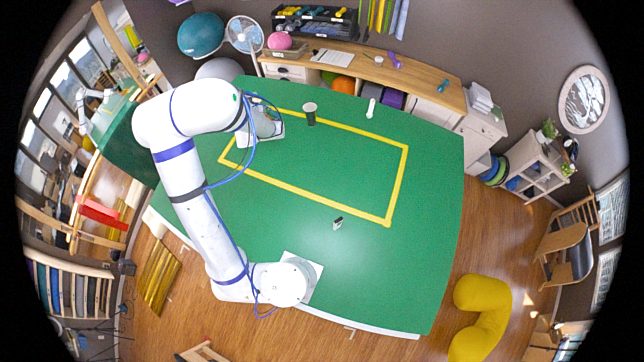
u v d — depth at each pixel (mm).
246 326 1246
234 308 1312
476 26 745
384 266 829
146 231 1574
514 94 975
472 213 1589
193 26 1082
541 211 1487
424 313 710
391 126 1157
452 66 1152
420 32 1038
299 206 964
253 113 517
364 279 809
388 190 985
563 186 1170
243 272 542
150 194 1713
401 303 746
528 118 1034
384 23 1099
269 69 1413
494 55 841
